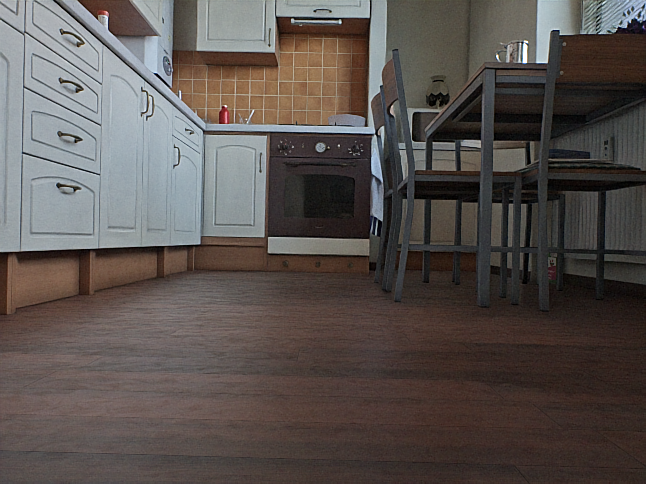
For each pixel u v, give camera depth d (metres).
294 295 1.882
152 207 2.288
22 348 0.922
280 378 0.764
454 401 0.673
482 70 1.668
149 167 2.238
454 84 4.209
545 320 1.407
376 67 3.538
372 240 3.543
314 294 1.931
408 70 4.213
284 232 3.167
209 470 0.458
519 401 0.680
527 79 1.643
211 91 3.747
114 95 1.857
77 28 1.574
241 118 3.680
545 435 0.560
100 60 1.737
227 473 0.453
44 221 1.415
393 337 1.108
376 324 1.275
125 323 1.206
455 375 0.804
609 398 0.702
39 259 1.498
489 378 0.791
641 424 0.602
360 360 0.890
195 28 3.752
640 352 1.011
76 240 1.599
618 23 2.375
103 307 1.461
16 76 1.274
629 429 0.585
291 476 0.450
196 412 0.608
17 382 0.713
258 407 0.631
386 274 2.156
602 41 1.539
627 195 1.968
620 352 1.007
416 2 4.210
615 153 2.062
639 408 0.661
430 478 0.452
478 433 0.562
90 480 0.434
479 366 0.866
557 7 2.826
